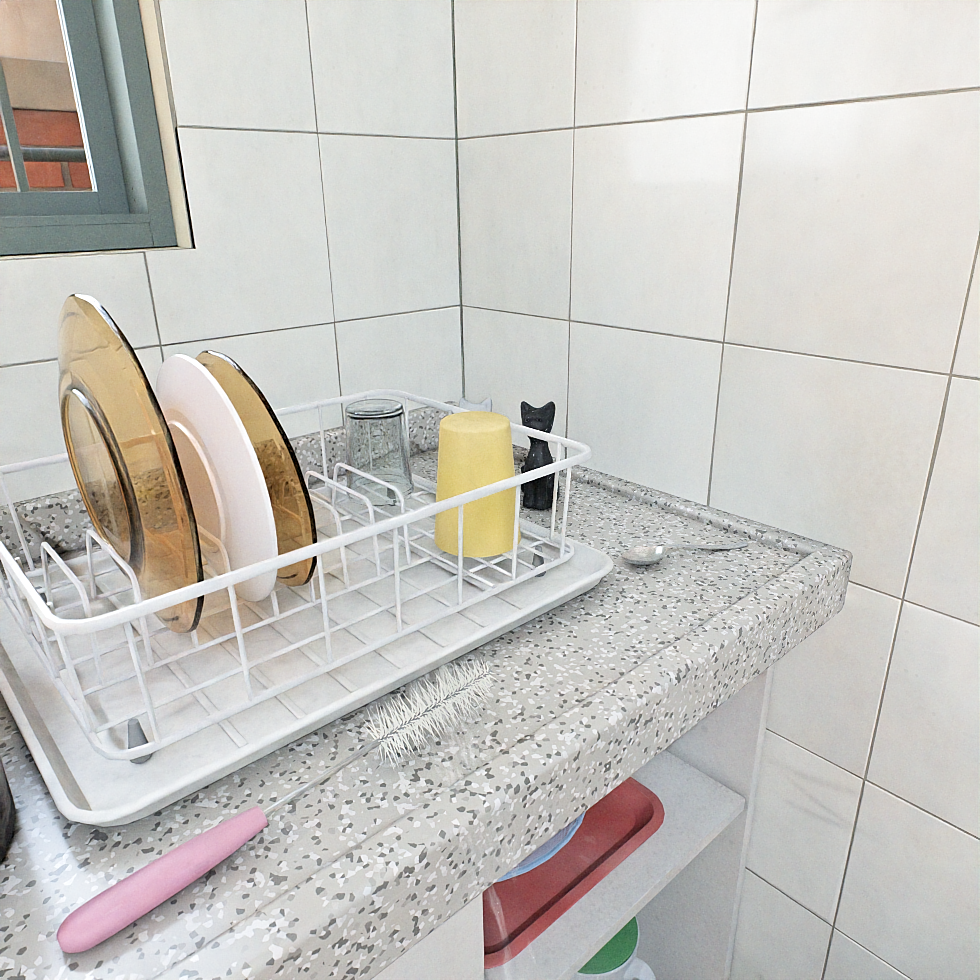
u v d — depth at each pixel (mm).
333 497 697
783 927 857
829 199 618
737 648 565
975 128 533
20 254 706
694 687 534
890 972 766
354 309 889
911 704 677
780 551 706
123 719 443
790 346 675
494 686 486
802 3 595
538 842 448
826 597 663
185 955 337
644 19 699
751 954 906
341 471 916
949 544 618
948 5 526
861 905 771
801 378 675
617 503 821
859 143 591
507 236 900
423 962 461
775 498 725
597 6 732
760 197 661
